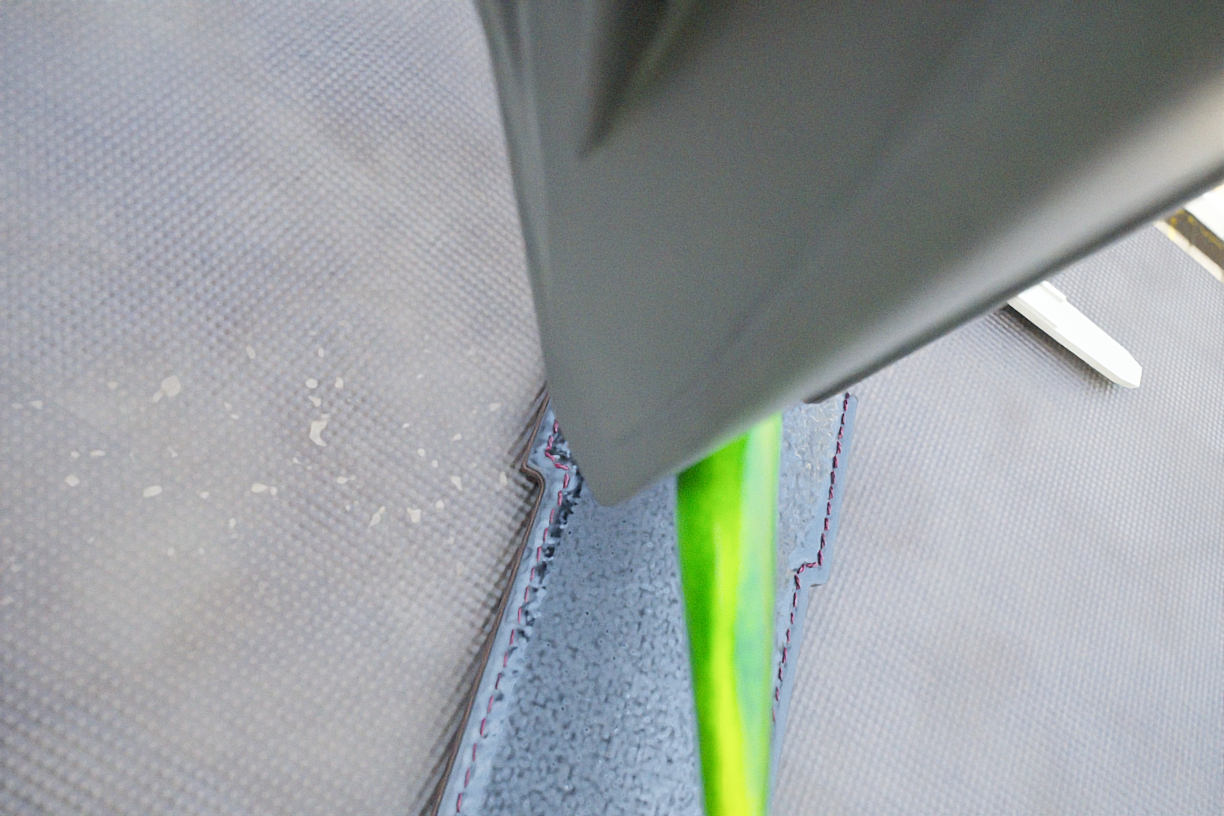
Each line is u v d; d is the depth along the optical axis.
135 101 0.127
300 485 0.116
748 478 0.062
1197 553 0.189
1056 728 0.155
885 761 0.138
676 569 0.124
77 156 0.120
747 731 0.053
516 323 0.139
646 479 0.061
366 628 0.113
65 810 0.094
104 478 0.107
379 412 0.125
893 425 0.165
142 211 0.121
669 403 0.055
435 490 0.124
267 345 0.122
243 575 0.110
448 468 0.126
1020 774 0.148
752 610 0.057
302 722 0.106
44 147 0.119
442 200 0.142
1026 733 0.151
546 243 0.062
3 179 0.115
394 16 0.152
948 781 0.141
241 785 0.101
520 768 0.108
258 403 0.118
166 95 0.129
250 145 0.132
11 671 0.096
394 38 0.150
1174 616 0.178
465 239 0.141
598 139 0.051
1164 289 0.222
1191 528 0.191
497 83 0.057
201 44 0.135
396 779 0.108
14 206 0.115
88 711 0.098
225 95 0.133
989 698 0.151
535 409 0.135
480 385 0.133
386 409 0.125
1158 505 0.189
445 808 0.105
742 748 0.052
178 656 0.103
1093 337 0.193
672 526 0.126
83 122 0.122
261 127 0.134
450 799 0.105
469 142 0.149
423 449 0.125
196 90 0.131
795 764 0.131
